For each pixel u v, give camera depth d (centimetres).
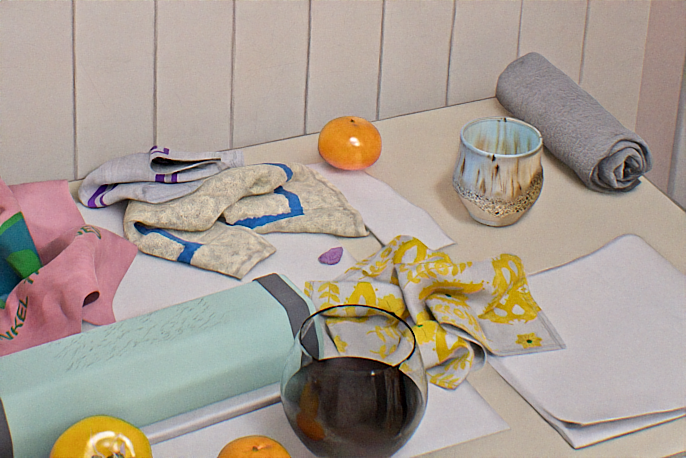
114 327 175.9
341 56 229.4
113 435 161.8
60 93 216.0
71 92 216.5
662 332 187.9
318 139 214.7
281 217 203.8
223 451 165.1
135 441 162.0
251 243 198.9
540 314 191.1
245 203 203.2
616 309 191.8
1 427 165.8
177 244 197.7
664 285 193.7
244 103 226.5
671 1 247.3
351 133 212.3
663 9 247.3
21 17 210.1
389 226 204.9
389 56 232.3
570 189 213.3
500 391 180.8
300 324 179.2
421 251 197.0
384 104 234.9
